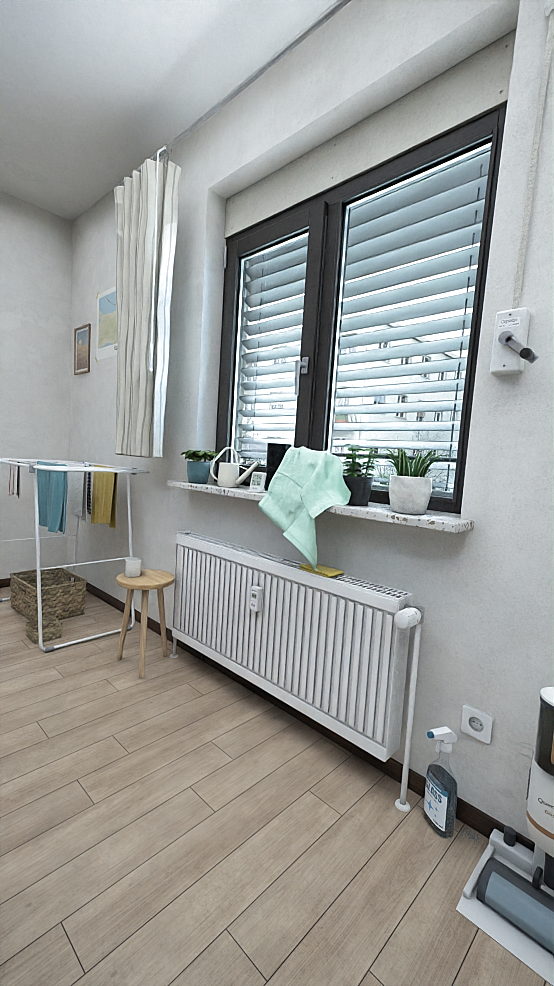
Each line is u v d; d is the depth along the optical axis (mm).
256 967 890
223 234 2142
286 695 1580
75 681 1890
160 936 934
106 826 1186
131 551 2466
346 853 1150
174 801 1280
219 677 1992
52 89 1991
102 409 2865
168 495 2339
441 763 1324
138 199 2067
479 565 1234
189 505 2206
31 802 1252
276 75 1738
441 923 997
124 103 2036
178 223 2222
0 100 2079
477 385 1229
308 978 878
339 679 1419
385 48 1412
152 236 1983
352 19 1495
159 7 1600
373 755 1334
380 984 877
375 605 1317
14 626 2413
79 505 2543
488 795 1234
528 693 1157
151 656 2154
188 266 2171
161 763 1429
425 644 1350
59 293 3106
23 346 2980
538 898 1005
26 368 3006
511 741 1189
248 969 886
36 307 3012
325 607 1449
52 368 3123
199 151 2089
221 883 1051
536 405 1130
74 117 2144
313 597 1494
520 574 1163
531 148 1133
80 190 2736
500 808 1213
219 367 2209
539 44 1121
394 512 1311
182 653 2205
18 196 2857
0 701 1719
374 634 1330
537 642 1140
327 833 1206
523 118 1146
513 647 1179
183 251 2197
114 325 2719
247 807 1275
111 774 1371
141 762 1429
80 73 1896
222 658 1832
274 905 1009
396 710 1324
